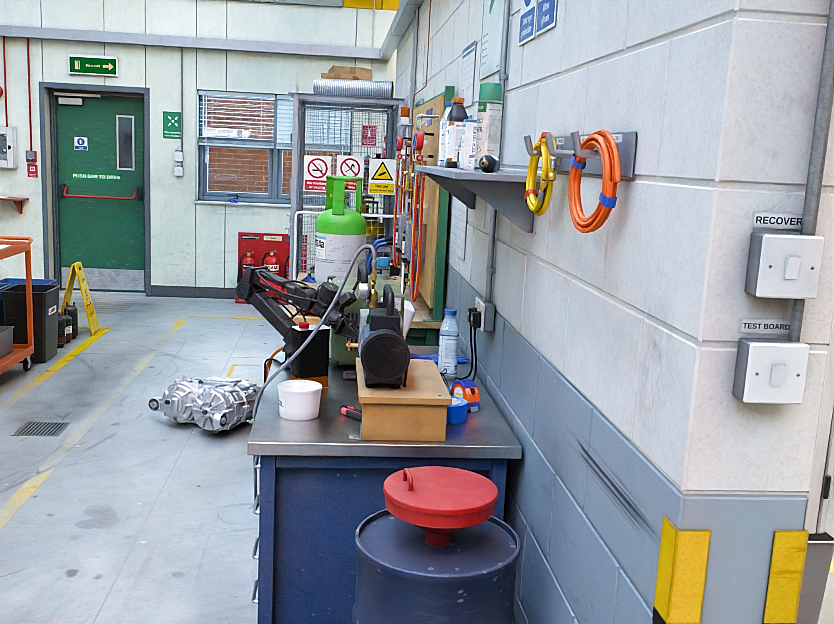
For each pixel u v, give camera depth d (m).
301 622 2.353
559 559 1.900
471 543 1.969
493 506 1.912
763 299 1.215
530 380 2.226
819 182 1.163
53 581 3.136
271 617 2.300
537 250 2.196
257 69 8.728
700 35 1.244
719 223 1.188
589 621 1.674
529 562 2.173
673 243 1.319
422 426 2.240
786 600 1.303
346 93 6.514
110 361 6.304
